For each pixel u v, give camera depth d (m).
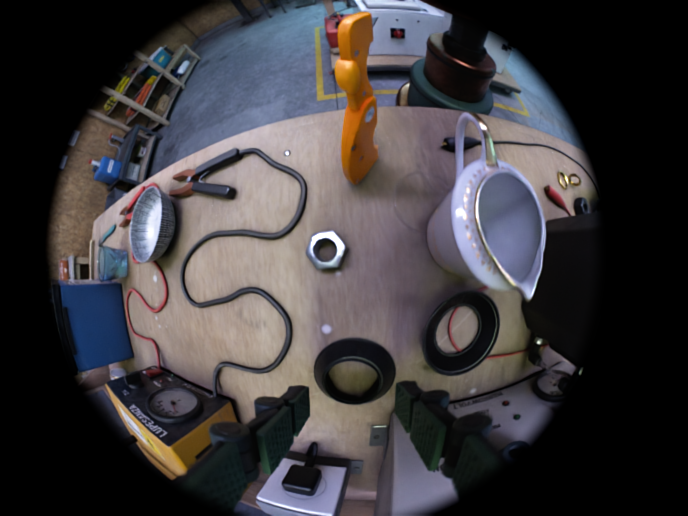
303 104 1.191
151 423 0.110
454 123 0.172
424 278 0.179
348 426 0.187
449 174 0.175
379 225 0.189
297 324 0.203
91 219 1.052
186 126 1.468
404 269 0.183
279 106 1.231
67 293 0.143
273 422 0.065
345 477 0.145
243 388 0.216
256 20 1.472
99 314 0.219
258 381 0.212
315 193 0.203
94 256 0.367
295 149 0.210
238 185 0.224
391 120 0.188
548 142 0.134
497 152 0.160
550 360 0.127
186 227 0.241
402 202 0.185
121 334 0.267
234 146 0.229
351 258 0.194
